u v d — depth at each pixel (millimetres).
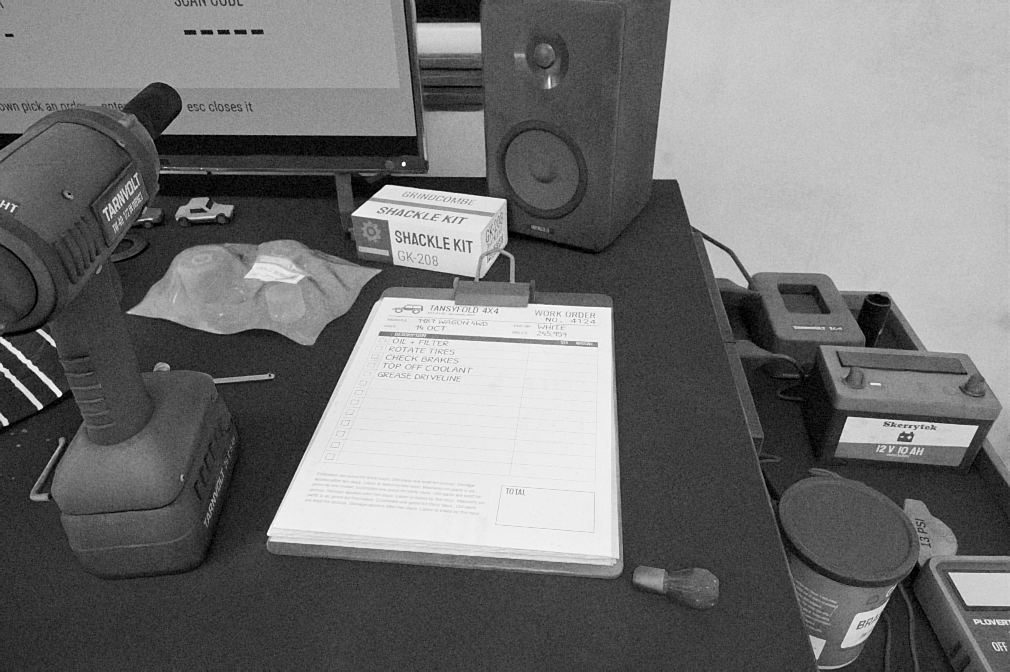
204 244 827
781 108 1174
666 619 418
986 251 1290
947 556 588
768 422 787
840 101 1159
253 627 420
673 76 1159
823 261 1330
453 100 1194
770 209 1279
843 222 1282
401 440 526
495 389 572
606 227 759
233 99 816
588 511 466
